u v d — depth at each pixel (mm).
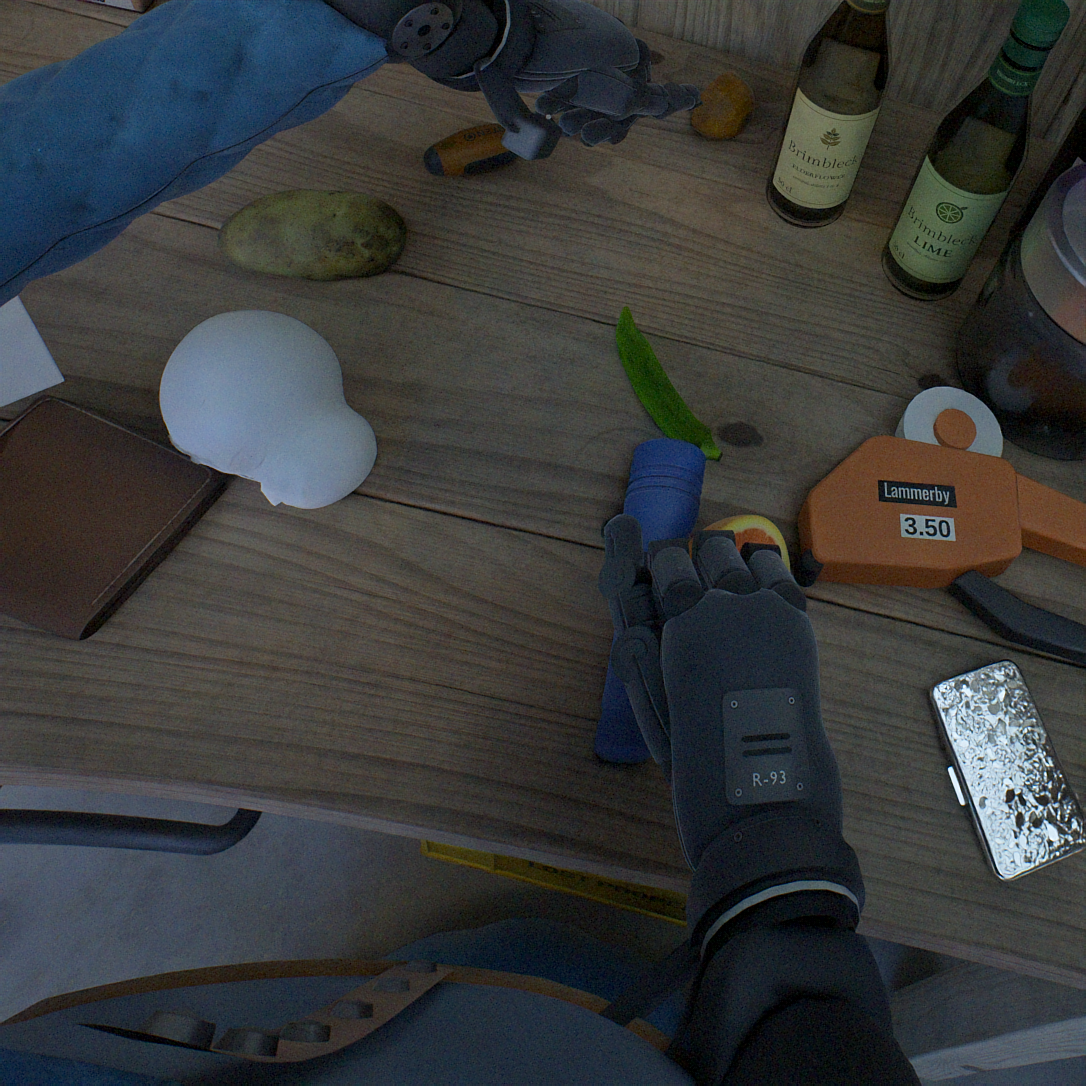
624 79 635
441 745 553
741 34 936
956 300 811
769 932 377
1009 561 656
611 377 705
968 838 580
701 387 714
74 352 640
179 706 541
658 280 762
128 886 1181
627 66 640
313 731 545
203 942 1165
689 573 480
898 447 680
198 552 586
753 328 754
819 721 450
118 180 431
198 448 572
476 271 734
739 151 860
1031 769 599
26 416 596
